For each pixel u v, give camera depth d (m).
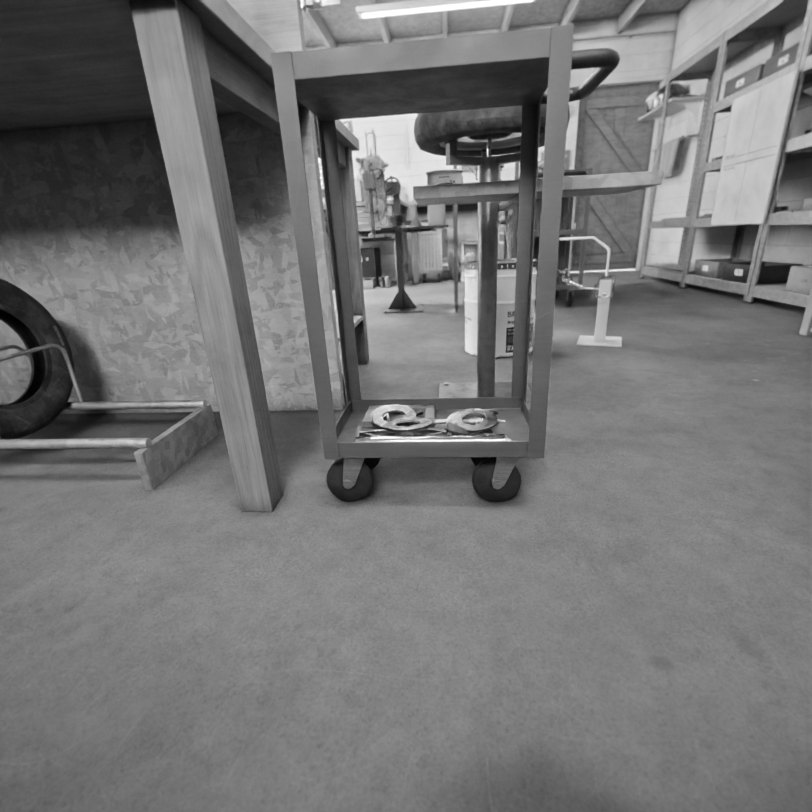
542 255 0.701
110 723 0.535
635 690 0.541
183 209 0.730
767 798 0.434
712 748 0.478
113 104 1.077
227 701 0.554
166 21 0.637
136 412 1.557
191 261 0.760
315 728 0.518
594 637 0.614
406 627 0.645
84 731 0.527
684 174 4.536
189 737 0.515
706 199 4.154
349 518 0.905
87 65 0.847
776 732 0.489
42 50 0.775
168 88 0.668
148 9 0.634
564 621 0.642
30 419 1.165
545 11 4.449
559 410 1.390
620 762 0.469
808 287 2.543
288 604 0.697
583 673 0.565
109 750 0.506
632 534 0.815
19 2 0.626
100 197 1.302
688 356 1.881
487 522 0.870
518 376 1.029
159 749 0.504
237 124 1.203
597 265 5.645
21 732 0.530
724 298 3.240
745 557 0.745
